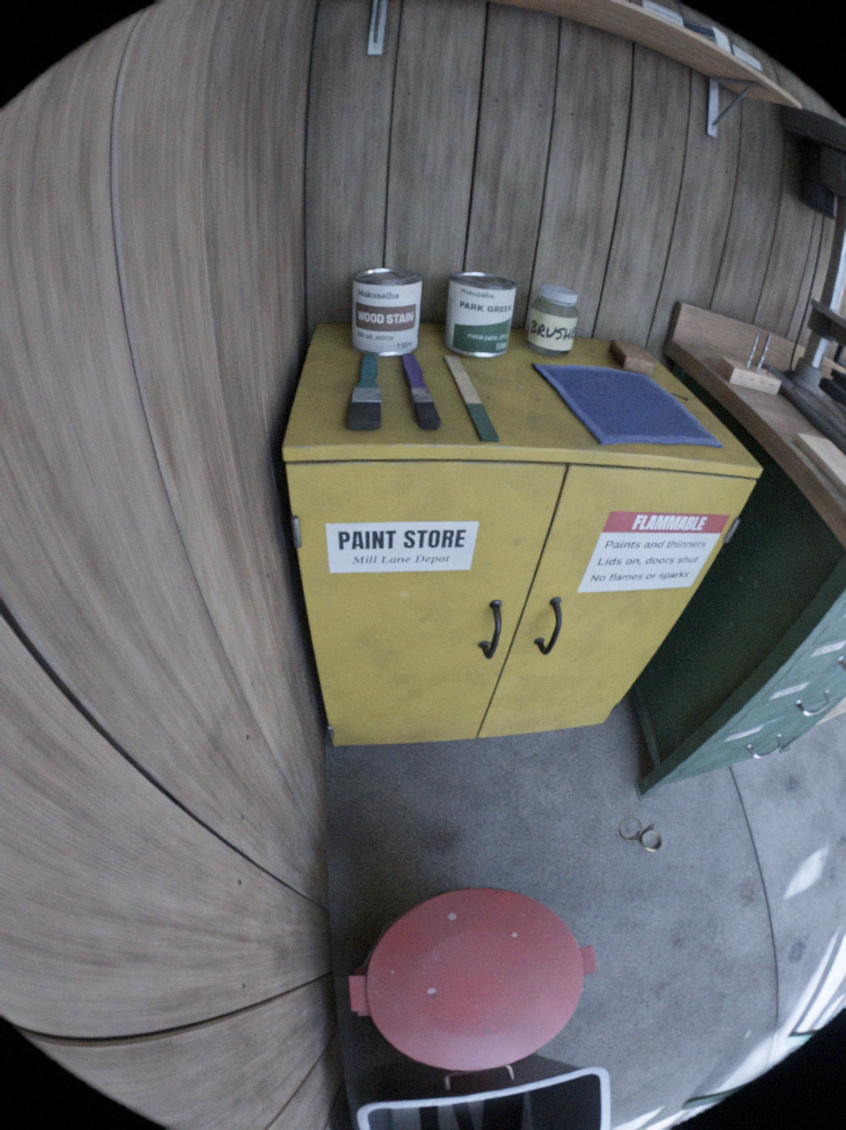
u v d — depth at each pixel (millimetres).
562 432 600
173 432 259
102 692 172
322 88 512
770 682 681
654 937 802
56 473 141
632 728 1228
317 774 927
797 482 589
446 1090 389
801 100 315
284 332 630
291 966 425
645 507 648
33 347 114
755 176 587
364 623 774
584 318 885
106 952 115
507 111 568
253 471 486
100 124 97
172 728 246
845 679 808
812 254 698
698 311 838
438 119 581
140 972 132
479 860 974
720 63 300
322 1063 417
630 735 1212
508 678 942
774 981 600
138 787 191
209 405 325
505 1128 420
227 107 228
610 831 1019
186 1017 151
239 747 386
